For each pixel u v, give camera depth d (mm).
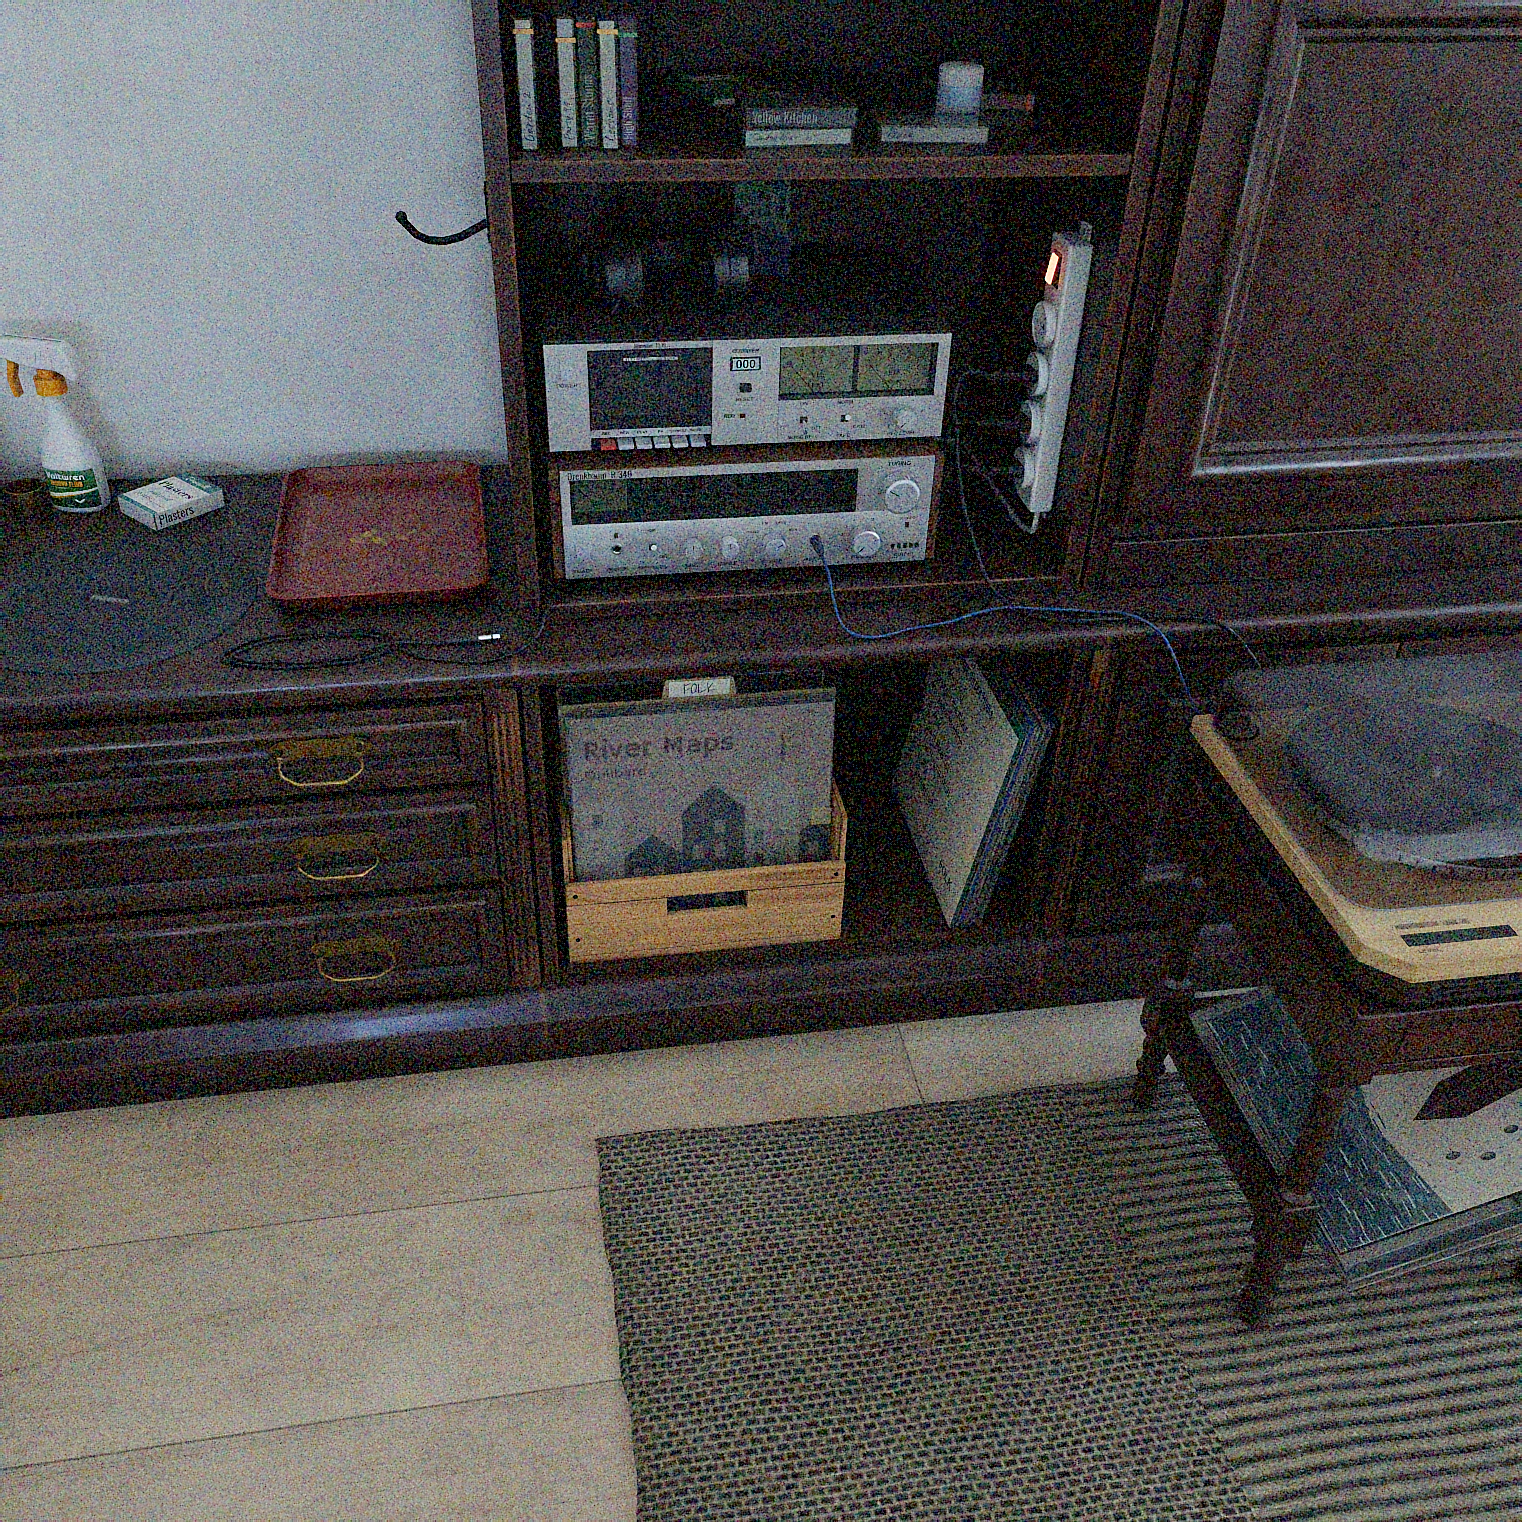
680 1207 1646
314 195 1684
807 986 1843
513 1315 1536
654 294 1584
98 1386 1460
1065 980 1905
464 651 1511
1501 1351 1532
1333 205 1436
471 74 1638
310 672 1468
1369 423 1587
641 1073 1816
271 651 1499
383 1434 1427
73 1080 1713
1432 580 1704
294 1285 1558
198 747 1511
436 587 1571
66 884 1575
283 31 1584
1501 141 1428
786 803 1772
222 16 1566
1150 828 1786
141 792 1517
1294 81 1356
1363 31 1339
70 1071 1708
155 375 1771
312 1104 1761
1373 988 1241
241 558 1656
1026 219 1680
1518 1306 1577
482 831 1628
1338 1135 1489
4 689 1426
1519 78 1395
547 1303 1549
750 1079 1813
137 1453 1406
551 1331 1522
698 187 1729
